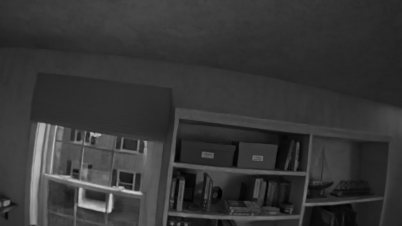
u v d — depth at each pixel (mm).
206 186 1067
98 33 1043
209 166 1038
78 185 1293
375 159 1297
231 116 1055
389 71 965
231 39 990
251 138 1365
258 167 1106
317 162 1258
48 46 1258
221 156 1090
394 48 730
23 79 1258
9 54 1266
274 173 1070
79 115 1234
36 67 1284
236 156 1148
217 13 784
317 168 1253
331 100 1514
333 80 1306
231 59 1245
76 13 834
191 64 1419
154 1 739
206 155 1079
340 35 763
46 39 1136
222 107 1400
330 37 799
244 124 1078
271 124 1085
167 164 1304
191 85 1397
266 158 1117
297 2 631
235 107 1410
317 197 1179
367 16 594
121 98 1280
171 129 1340
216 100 1402
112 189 1326
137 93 1297
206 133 1336
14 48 1279
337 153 1427
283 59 1126
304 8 653
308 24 745
